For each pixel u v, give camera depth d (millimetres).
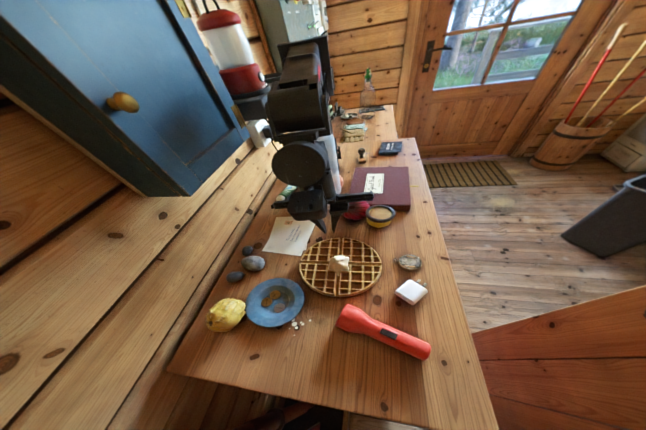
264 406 818
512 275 1193
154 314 380
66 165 264
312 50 342
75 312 276
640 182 1010
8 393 226
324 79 424
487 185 1748
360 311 369
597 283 1098
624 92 1405
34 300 242
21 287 232
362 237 538
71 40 194
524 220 1451
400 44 1409
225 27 396
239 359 378
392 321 385
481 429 275
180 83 314
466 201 1663
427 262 460
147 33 266
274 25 669
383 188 632
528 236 1357
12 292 227
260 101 463
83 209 285
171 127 302
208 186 495
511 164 1912
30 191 236
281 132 292
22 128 229
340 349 365
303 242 554
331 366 349
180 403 441
